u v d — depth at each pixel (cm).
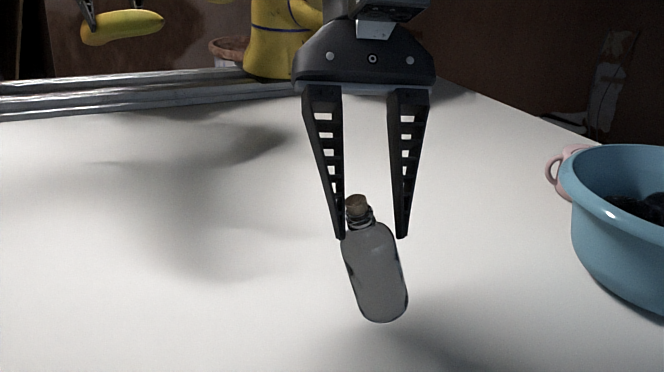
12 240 73.4
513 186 98.6
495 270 74.1
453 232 82.6
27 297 63.2
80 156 98.5
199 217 81.8
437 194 93.7
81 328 59.2
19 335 57.7
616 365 59.2
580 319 65.9
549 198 95.1
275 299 65.7
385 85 40.5
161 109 123.6
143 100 122.6
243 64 140.8
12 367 53.7
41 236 74.6
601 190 82.1
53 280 66.3
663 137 266.1
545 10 309.8
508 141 119.1
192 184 91.4
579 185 67.7
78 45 348.5
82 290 64.9
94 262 70.1
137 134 109.4
